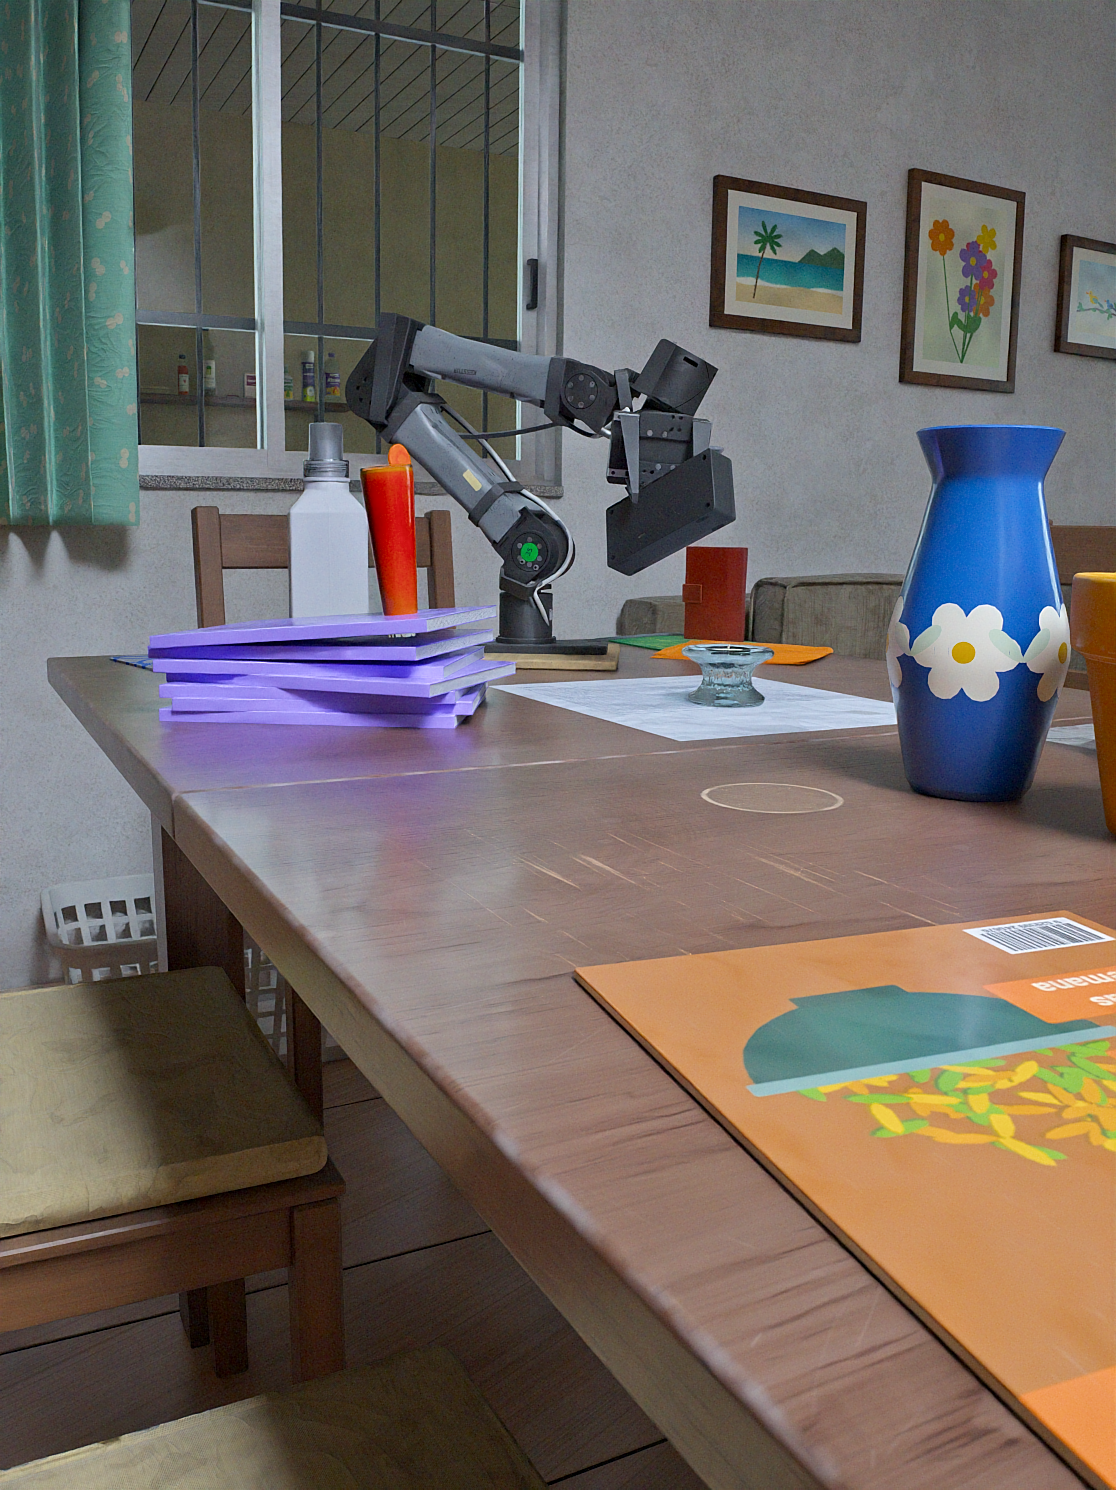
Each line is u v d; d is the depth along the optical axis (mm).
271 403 2316
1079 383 3246
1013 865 552
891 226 2876
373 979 402
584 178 2495
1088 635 578
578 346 2549
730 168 2650
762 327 2726
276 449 2334
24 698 2158
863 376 2905
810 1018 364
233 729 897
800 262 2749
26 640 2144
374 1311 1424
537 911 477
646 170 2557
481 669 976
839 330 2825
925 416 3013
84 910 2211
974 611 654
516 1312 1427
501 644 1376
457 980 403
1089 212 3170
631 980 394
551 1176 280
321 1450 577
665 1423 234
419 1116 348
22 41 1863
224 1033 1074
